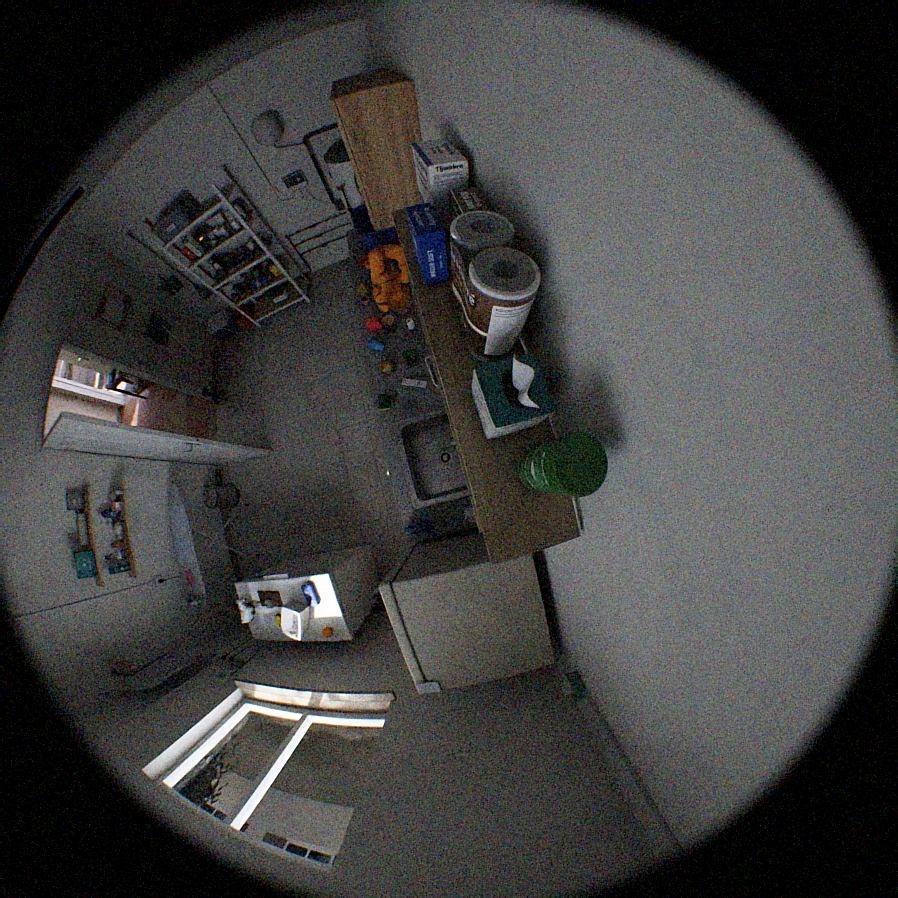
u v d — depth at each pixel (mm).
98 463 960
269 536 2352
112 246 760
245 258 1777
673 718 178
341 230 2156
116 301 1032
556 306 358
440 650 808
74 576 536
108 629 642
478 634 808
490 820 284
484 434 516
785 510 88
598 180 155
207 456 1946
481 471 508
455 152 354
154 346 1608
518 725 663
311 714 903
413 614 830
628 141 95
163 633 1102
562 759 448
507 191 324
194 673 997
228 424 2534
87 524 743
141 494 1357
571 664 705
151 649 918
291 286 2558
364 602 1764
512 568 832
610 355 275
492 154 293
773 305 69
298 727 789
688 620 193
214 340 2593
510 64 105
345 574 1653
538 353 492
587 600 516
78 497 716
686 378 171
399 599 839
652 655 258
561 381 433
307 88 589
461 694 927
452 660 800
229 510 2385
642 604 293
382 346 1479
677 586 217
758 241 58
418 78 305
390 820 301
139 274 1239
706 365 145
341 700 951
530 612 808
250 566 2326
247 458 2417
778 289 61
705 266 108
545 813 268
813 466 65
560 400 460
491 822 276
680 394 184
